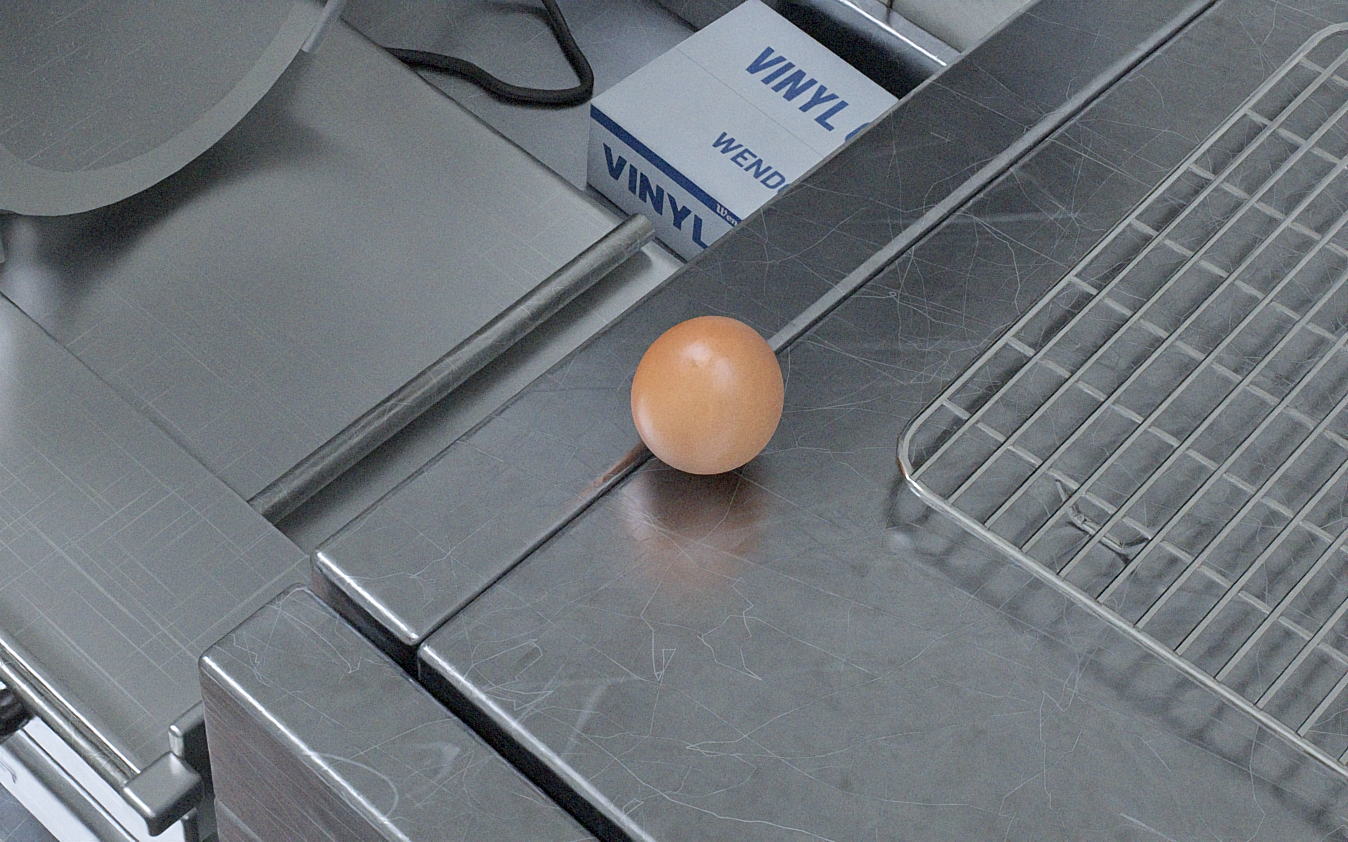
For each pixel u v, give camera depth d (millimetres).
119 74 1276
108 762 1036
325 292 1321
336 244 1342
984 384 839
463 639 776
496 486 812
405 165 1378
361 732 760
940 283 866
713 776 747
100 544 1186
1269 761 752
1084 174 898
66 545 1186
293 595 790
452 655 773
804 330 857
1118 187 895
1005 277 868
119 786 1030
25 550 1184
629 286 1325
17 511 1197
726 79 1448
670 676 768
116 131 1299
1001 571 793
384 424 1246
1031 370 843
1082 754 753
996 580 791
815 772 748
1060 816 740
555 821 742
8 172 1258
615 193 1467
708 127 1425
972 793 745
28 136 1253
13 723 1099
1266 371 844
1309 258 852
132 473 1212
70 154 1283
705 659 772
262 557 1182
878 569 793
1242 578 771
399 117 1400
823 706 762
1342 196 893
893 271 870
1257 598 788
